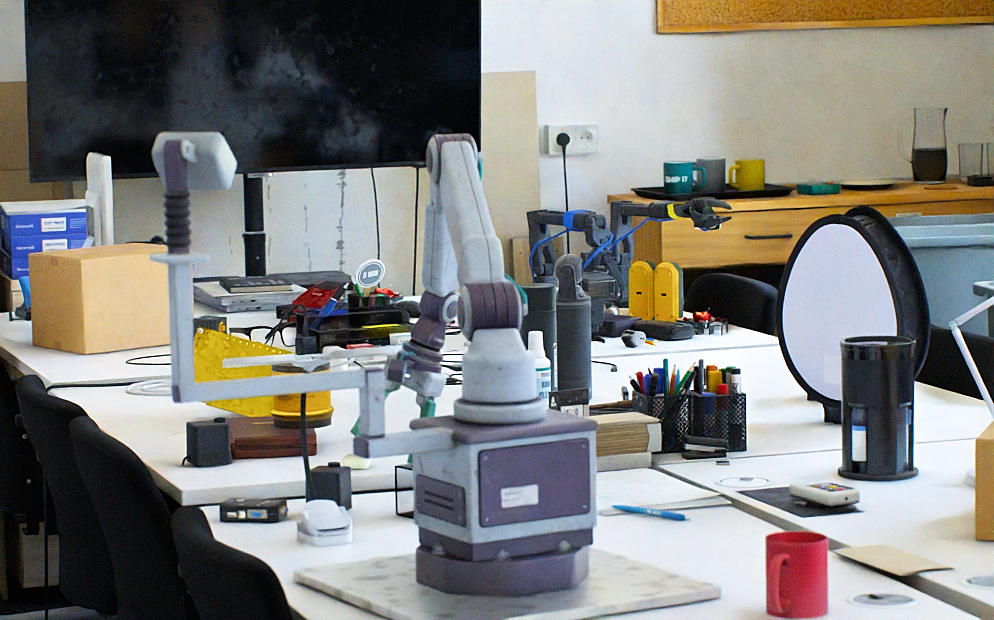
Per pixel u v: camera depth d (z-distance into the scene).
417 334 4.162
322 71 7.304
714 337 6.188
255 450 4.744
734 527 4.217
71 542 5.172
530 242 6.371
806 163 8.155
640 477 4.602
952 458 4.700
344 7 7.289
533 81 7.888
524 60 7.885
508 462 3.712
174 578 4.485
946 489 4.432
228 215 7.668
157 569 4.511
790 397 5.370
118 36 7.139
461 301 3.814
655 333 6.163
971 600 3.701
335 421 5.111
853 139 8.188
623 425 4.698
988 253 6.866
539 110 7.913
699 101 8.043
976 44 8.263
